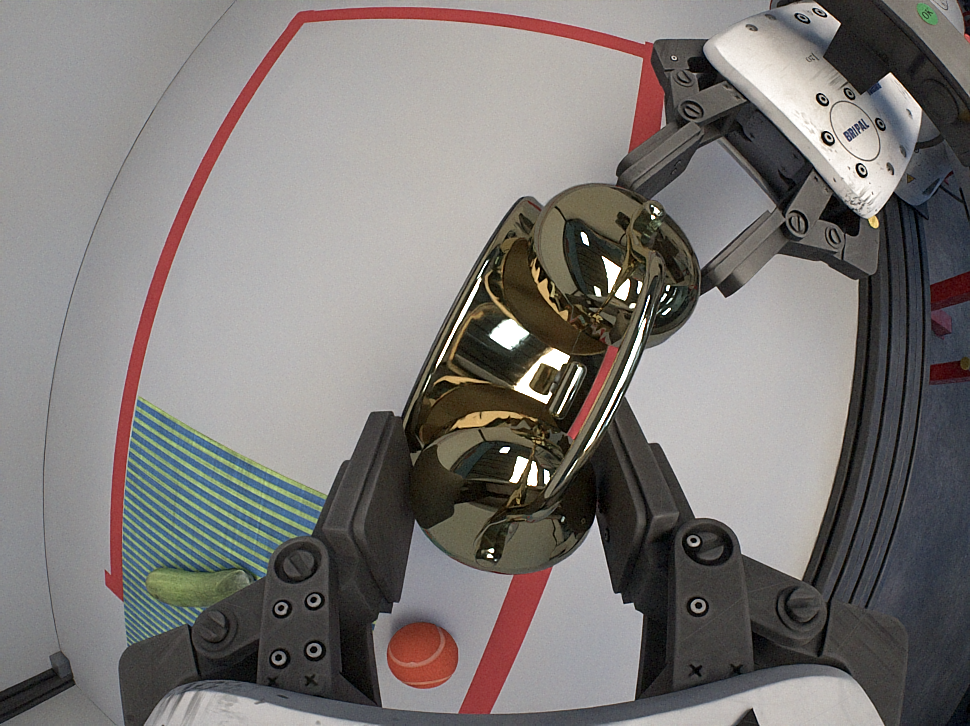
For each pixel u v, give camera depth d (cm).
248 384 36.2
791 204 11.0
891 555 25.2
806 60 9.7
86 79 28.4
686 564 5.3
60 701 25.6
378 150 38.3
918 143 13.7
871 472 27.3
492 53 39.3
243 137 40.3
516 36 39.5
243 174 39.5
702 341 33.8
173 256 38.9
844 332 32.7
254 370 36.3
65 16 18.8
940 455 89.4
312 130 39.4
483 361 10.1
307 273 37.1
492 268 10.1
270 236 38.0
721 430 32.7
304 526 34.0
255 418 35.7
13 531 29.4
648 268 6.3
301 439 35.2
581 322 8.9
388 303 36.1
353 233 37.3
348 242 37.2
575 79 38.1
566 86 38.0
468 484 8.1
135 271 39.4
